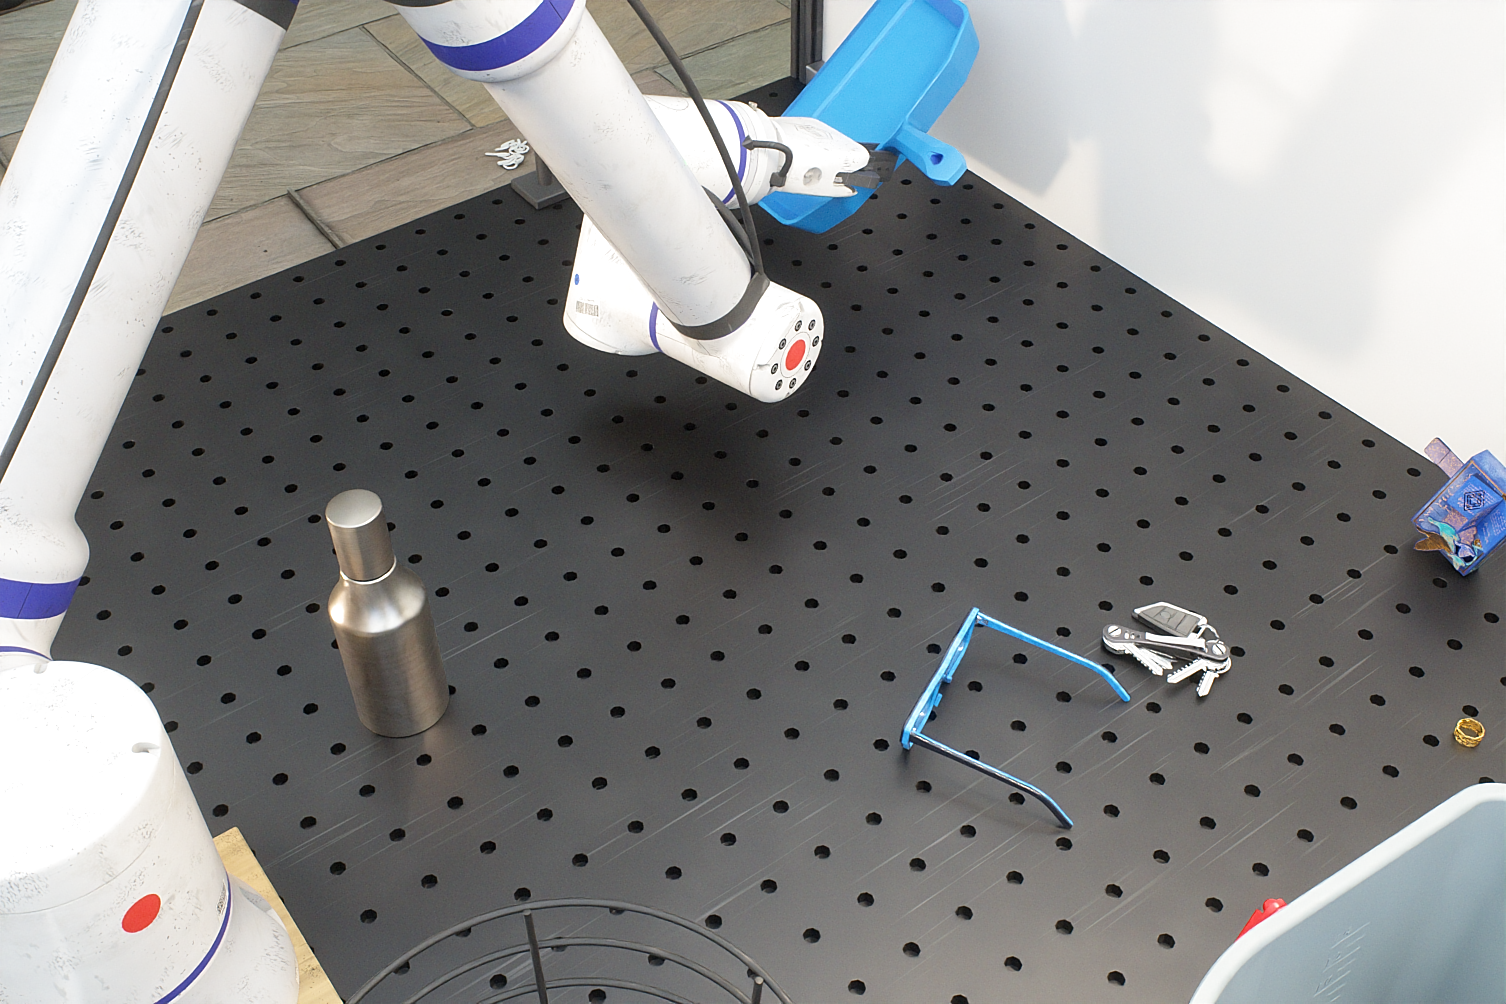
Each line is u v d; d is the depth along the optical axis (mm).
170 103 966
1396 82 1353
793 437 1541
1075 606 1374
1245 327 1620
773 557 1424
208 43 966
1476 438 1443
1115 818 1216
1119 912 1157
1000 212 1813
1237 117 1512
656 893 1176
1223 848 1194
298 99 3706
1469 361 1414
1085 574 1401
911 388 1590
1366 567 1400
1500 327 1372
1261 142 1501
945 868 1187
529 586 1404
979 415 1559
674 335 1414
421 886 1185
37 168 966
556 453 1531
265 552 1442
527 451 1534
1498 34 1259
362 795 1257
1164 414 1554
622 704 1306
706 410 1572
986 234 1782
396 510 1478
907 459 1514
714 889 1178
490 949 1146
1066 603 1377
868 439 1536
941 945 1141
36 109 979
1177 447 1523
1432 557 1408
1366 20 1352
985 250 1760
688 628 1365
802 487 1489
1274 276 1559
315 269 1759
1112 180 1687
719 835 1212
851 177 1545
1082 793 1233
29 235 966
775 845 1204
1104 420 1549
